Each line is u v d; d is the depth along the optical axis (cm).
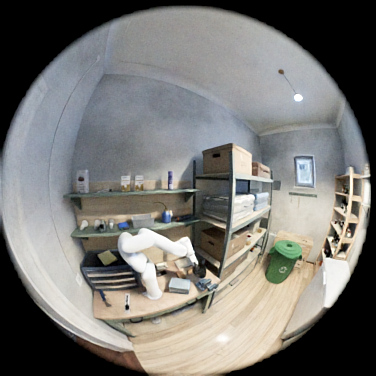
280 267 96.0
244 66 50.9
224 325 52.6
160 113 90.7
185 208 110.0
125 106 71.4
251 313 58.8
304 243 96.1
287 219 168.6
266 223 152.7
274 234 178.1
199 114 115.7
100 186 67.9
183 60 57.8
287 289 67.4
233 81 83.1
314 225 103.0
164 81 85.7
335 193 56.9
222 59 49.8
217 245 94.9
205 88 107.0
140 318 36.1
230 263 85.8
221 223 89.6
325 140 63.5
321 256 62.6
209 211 106.3
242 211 97.1
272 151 195.7
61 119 24.3
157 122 90.6
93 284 40.8
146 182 87.9
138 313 35.4
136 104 76.5
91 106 52.9
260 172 111.3
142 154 87.3
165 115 93.7
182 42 30.6
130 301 44.6
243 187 175.6
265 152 213.3
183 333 46.8
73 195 44.1
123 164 79.6
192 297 56.6
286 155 164.8
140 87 73.8
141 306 42.5
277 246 118.8
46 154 20.5
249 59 37.2
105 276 45.4
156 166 95.1
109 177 74.3
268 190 216.5
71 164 52.7
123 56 35.1
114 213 75.0
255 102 113.8
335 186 56.7
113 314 27.0
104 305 31.2
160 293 58.2
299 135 122.6
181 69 72.8
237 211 86.7
